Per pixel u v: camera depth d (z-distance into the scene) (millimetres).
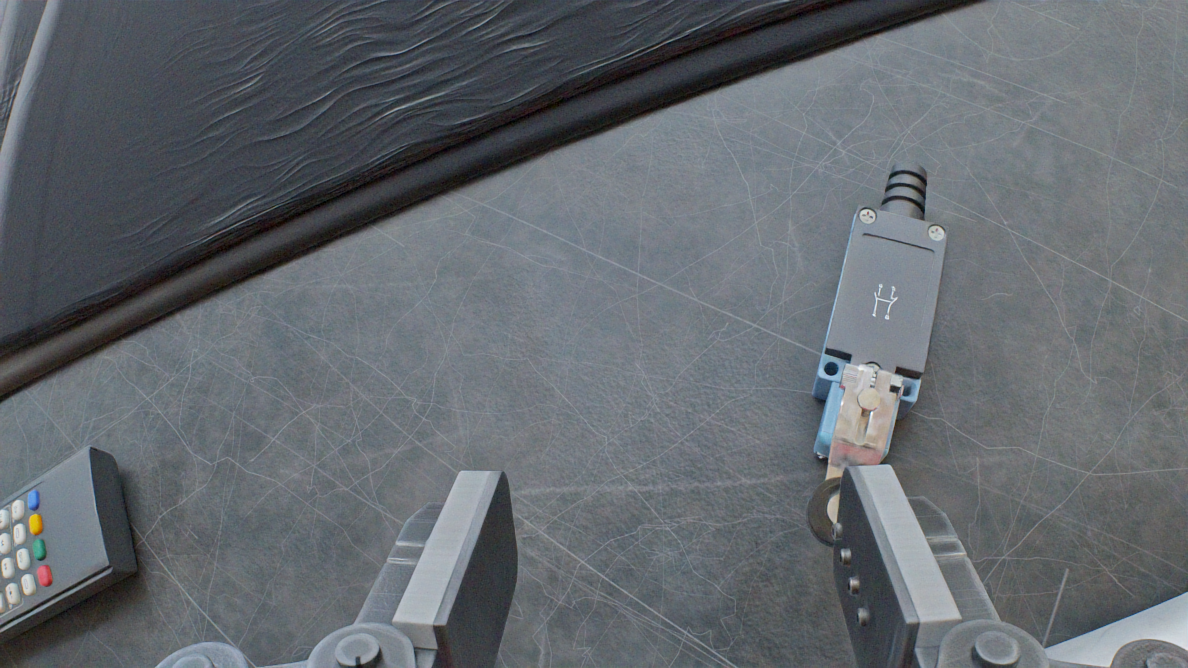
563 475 234
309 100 307
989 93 257
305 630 229
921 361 202
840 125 263
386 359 261
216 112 316
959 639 72
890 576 85
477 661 95
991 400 216
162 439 267
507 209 275
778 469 222
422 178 285
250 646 230
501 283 264
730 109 274
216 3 350
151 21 358
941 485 210
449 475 241
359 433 252
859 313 211
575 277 259
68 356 290
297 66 317
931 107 259
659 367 241
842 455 188
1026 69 258
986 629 73
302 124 303
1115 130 241
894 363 203
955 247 237
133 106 331
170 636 236
